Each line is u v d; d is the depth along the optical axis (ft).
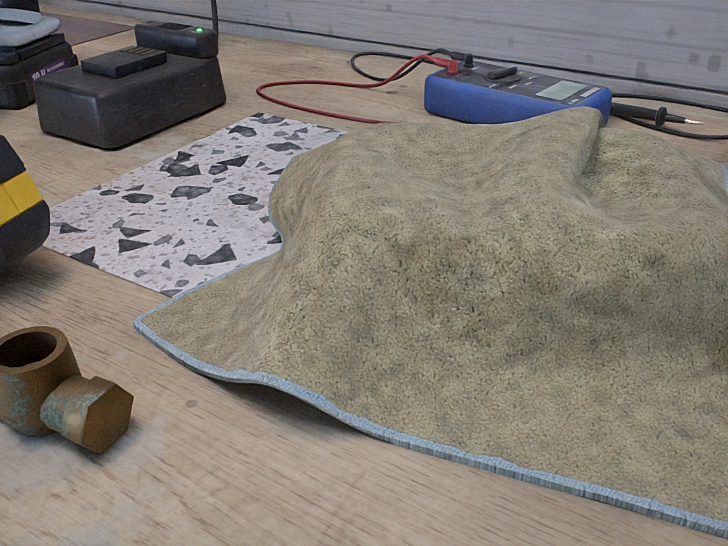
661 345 1.053
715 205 1.098
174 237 1.527
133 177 1.796
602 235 1.022
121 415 1.009
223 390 1.114
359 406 1.016
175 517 0.909
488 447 0.984
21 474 0.973
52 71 2.390
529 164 1.161
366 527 0.891
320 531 0.887
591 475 0.935
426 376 1.055
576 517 0.899
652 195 1.177
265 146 1.959
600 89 1.992
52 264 1.448
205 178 1.784
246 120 2.137
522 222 1.037
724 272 1.022
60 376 0.989
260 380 0.995
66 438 1.030
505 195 1.110
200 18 3.190
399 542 0.872
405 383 1.046
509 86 2.027
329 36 2.874
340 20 2.790
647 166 1.253
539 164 1.150
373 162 1.239
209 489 0.946
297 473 0.968
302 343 1.003
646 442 0.981
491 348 1.061
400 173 1.225
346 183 1.160
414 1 2.587
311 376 0.989
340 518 0.903
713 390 1.058
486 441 0.993
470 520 0.898
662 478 0.929
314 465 0.979
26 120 2.180
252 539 0.879
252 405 1.083
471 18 2.501
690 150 1.902
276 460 0.988
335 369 1.007
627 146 1.314
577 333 1.053
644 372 1.058
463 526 0.890
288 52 2.801
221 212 1.624
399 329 1.057
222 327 1.211
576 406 1.037
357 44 2.798
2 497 0.940
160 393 1.110
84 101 1.909
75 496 0.940
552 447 0.978
